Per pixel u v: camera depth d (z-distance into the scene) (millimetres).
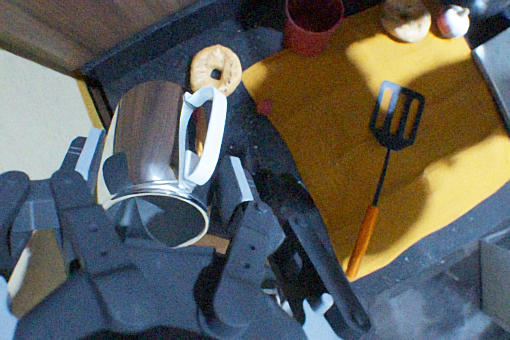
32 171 295
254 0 446
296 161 490
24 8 243
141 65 488
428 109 475
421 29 436
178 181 136
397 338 1429
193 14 411
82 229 79
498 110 470
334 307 102
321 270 113
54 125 370
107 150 148
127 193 127
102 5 310
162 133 147
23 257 236
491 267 1278
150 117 153
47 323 60
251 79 483
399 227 491
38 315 60
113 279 69
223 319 72
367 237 454
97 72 434
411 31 437
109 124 515
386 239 493
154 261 88
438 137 478
